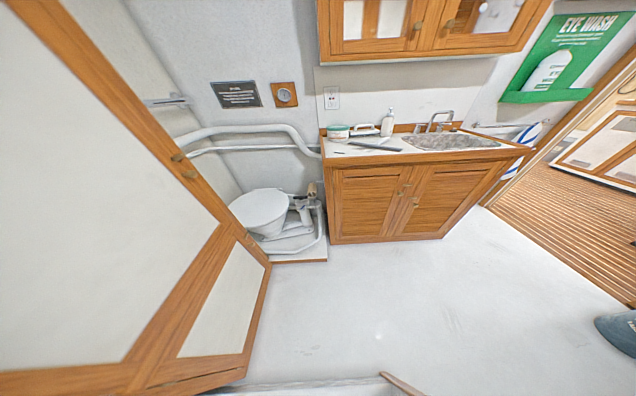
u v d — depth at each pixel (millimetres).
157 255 378
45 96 243
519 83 805
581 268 976
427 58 662
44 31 245
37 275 222
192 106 822
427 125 896
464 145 870
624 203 1448
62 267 243
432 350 704
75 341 249
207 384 474
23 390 201
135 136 356
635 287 877
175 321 398
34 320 217
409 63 731
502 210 1440
